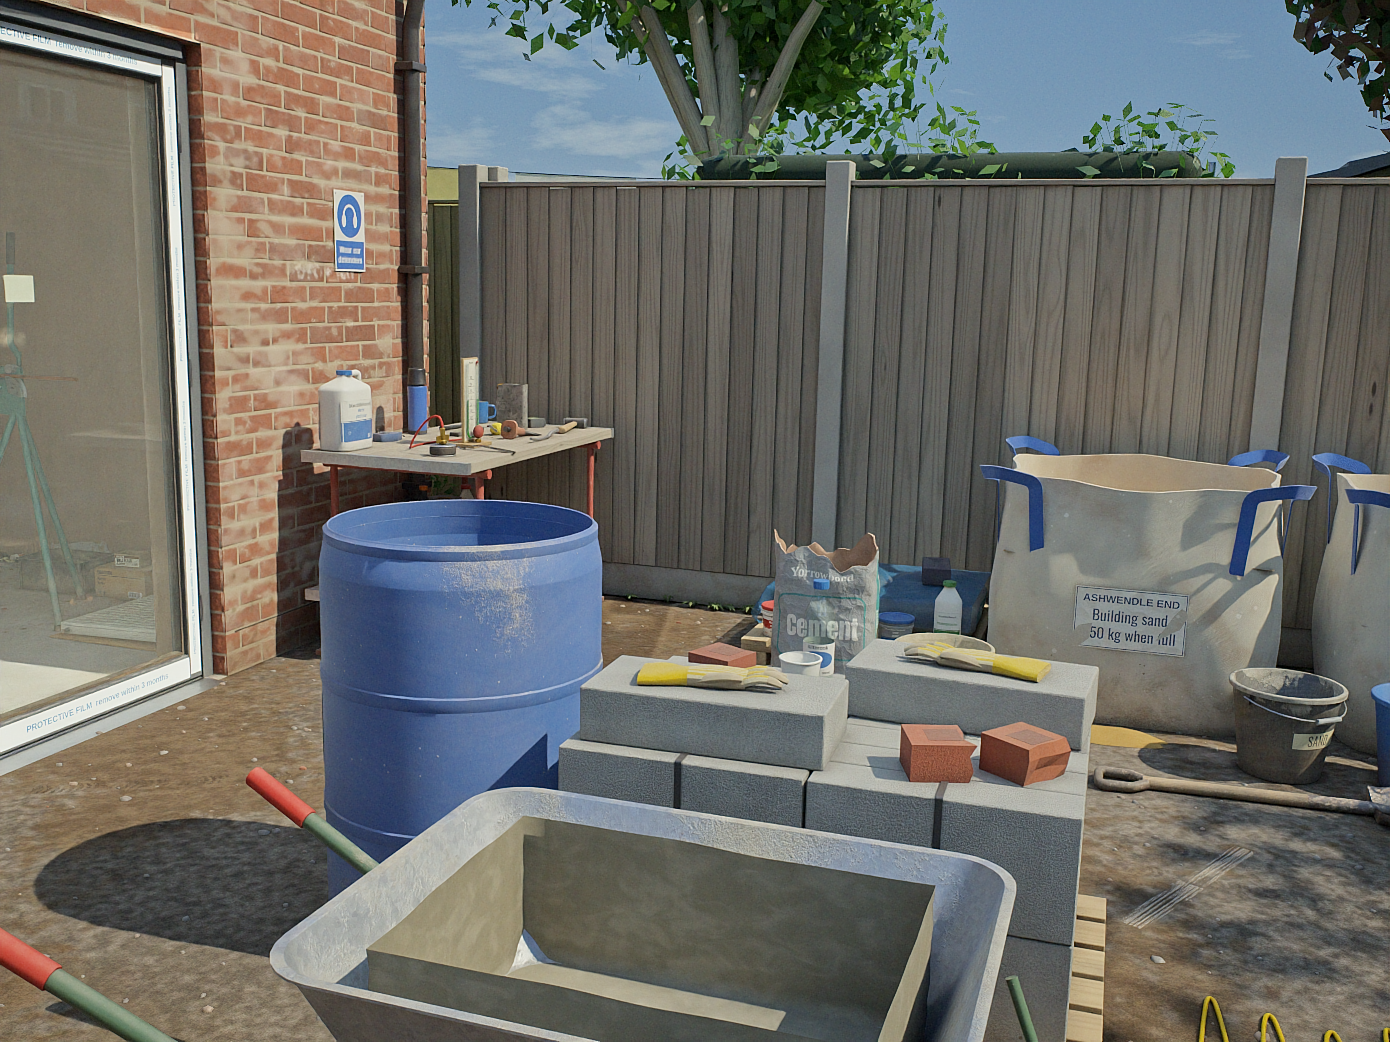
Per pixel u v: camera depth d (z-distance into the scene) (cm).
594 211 559.1
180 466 431.2
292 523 481.8
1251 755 378.9
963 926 183.6
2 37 352.1
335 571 251.9
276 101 453.7
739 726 221.0
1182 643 408.8
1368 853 329.0
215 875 302.1
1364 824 347.3
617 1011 149.3
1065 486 418.2
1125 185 490.1
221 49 425.6
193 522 439.2
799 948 187.9
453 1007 156.9
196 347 433.3
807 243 531.2
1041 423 512.1
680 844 191.6
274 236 458.6
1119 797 361.6
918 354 523.3
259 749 383.5
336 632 253.8
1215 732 414.0
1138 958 274.0
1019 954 207.9
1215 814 351.7
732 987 192.4
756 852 196.3
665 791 222.8
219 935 274.6
